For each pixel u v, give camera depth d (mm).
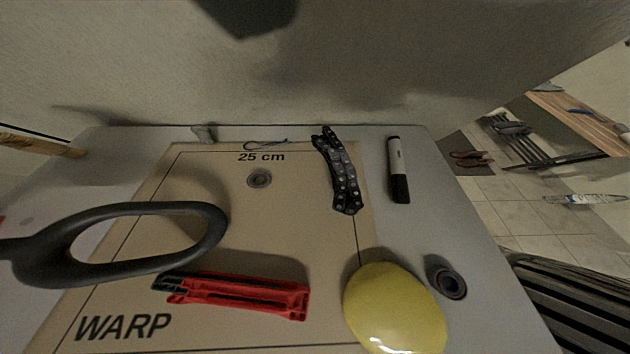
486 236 134
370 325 90
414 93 166
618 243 808
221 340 95
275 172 166
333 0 90
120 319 100
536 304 232
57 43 110
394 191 145
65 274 80
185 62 126
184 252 107
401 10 95
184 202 117
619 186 806
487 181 1062
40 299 106
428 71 139
